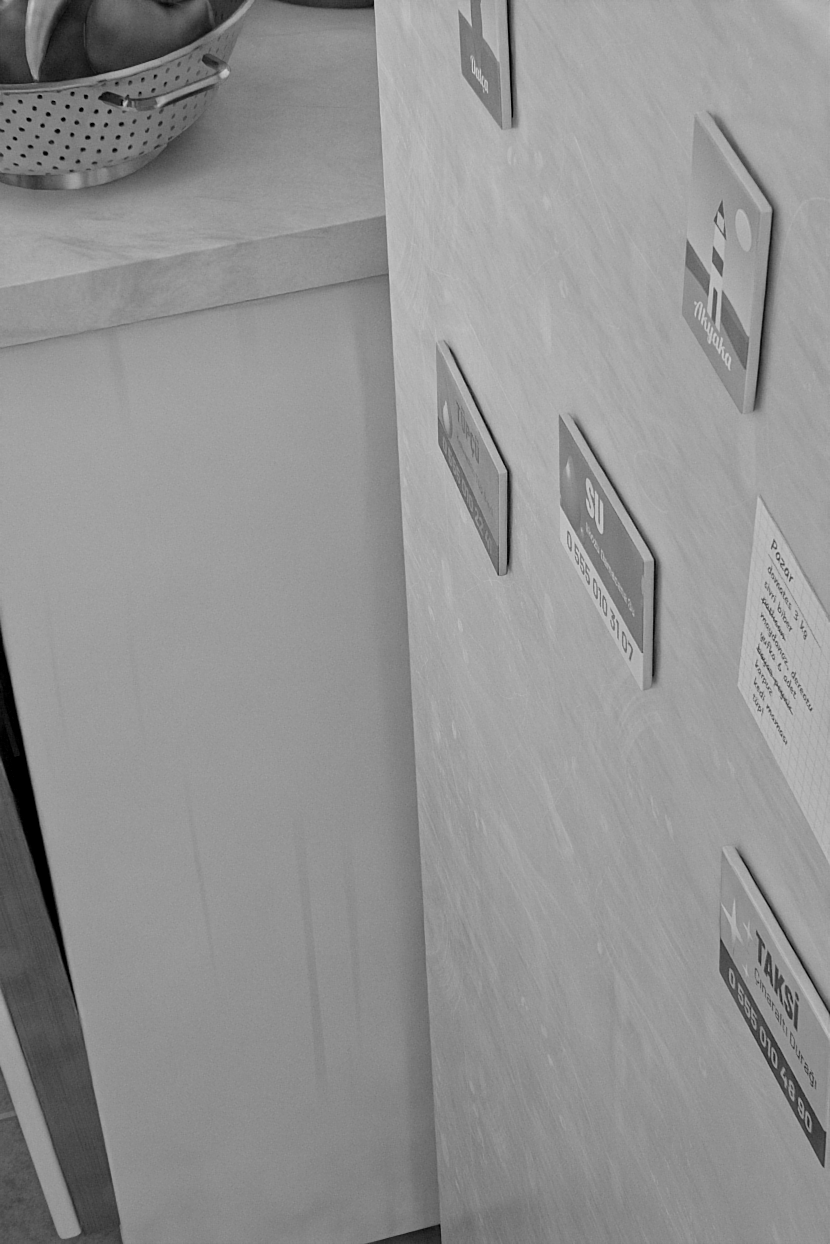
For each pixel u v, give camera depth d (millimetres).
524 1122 1225
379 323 1303
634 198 736
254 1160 1728
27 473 1303
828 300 604
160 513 1344
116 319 1232
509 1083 1242
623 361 783
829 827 684
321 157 1278
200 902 1547
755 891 756
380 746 1503
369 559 1405
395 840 1560
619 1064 997
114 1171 1693
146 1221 1738
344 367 1315
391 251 1091
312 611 1419
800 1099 747
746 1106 828
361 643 1445
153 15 1207
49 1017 1579
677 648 792
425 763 1281
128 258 1216
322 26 1379
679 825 834
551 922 1065
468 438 996
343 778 1512
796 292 623
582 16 748
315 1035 1660
